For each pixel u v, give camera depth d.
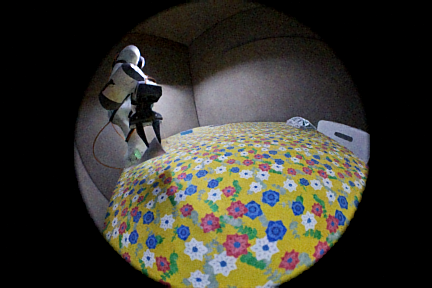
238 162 0.184
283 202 0.067
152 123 0.170
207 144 0.355
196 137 0.561
